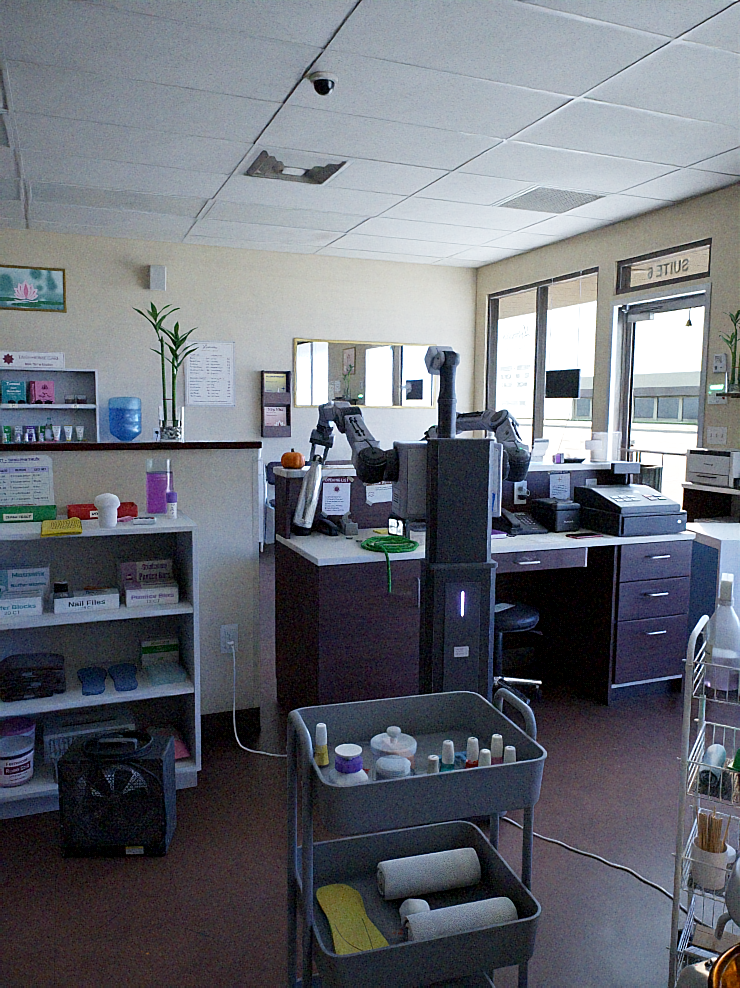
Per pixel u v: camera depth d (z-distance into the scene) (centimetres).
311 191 511.2
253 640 307.1
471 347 794.2
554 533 343.3
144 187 506.0
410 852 158.3
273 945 188.2
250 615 305.6
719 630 161.1
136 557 279.2
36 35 298.3
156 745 230.0
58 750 260.8
